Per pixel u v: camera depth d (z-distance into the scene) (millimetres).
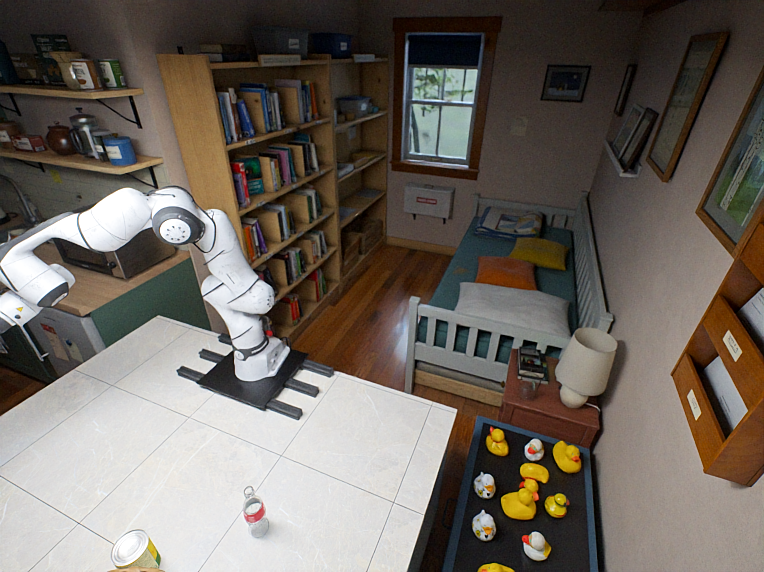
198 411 1320
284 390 1406
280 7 2395
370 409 1337
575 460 1422
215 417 1299
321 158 2837
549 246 2861
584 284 2412
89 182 2147
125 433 1241
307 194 2709
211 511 1036
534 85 3090
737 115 1035
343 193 3670
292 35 2169
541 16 2862
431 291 3491
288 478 1118
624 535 1160
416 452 1196
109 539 974
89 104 1873
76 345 1827
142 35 1647
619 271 1844
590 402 1628
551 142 3244
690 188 1235
